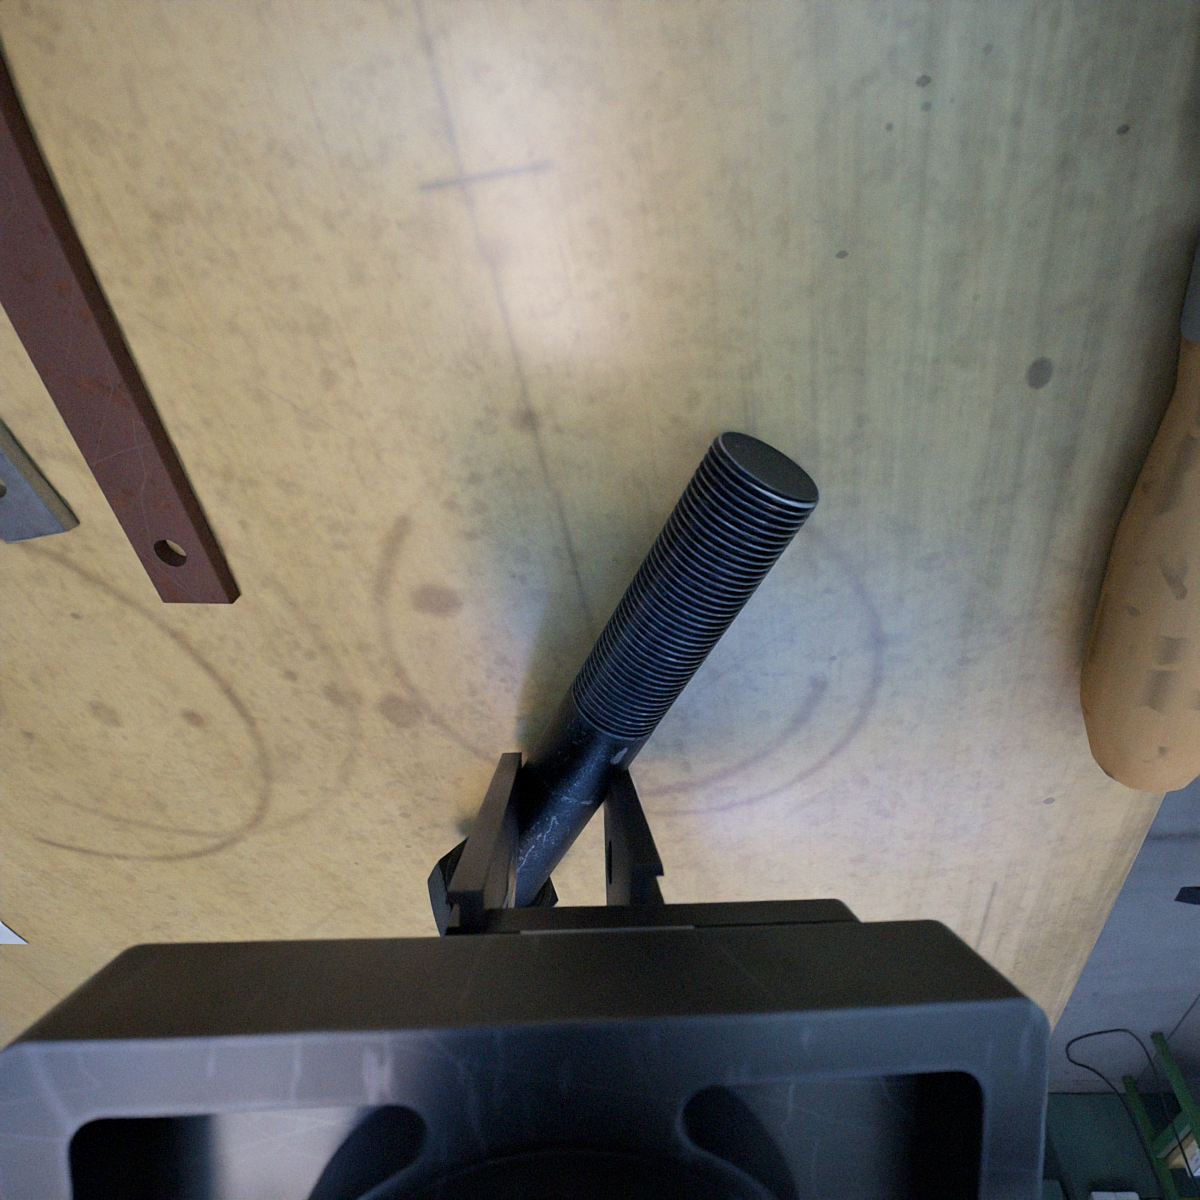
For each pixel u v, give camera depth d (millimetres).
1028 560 135
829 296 108
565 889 217
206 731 182
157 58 95
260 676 168
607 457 128
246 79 96
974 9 87
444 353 118
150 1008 66
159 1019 64
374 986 71
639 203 102
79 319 114
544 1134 66
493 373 119
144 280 113
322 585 150
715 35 90
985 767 172
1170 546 110
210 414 127
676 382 118
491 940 81
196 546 141
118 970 72
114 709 179
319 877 222
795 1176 83
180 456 133
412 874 218
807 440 123
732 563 116
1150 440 119
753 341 113
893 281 107
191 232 108
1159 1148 2070
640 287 109
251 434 129
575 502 134
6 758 195
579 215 104
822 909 99
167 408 127
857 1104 84
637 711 137
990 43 88
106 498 135
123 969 72
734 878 207
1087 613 142
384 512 138
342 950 77
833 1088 83
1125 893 1645
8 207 104
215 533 143
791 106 94
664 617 123
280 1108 63
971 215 100
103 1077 61
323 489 135
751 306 110
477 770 184
